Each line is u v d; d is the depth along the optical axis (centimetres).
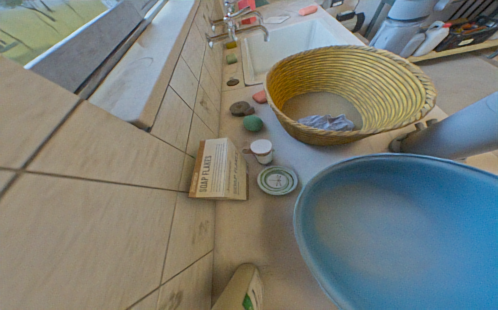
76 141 11.4
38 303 8.4
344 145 35.3
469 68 136.0
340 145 35.6
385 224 25.7
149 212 16.7
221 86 60.6
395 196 27.5
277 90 41.9
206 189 19.3
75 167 11.1
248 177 36.2
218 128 46.9
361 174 27.7
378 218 26.3
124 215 13.9
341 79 40.4
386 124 28.5
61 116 10.8
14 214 8.2
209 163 21.4
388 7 130.9
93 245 11.3
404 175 24.6
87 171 11.7
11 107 8.7
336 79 41.2
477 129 19.5
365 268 23.4
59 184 10.1
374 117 33.9
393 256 23.4
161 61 23.4
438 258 22.1
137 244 14.7
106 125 13.8
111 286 12.0
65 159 10.6
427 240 23.5
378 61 32.0
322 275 17.1
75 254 10.3
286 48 85.3
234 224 31.5
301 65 40.1
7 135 8.4
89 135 12.3
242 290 18.6
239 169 27.9
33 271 8.5
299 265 25.6
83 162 11.6
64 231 9.9
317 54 37.8
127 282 13.2
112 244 12.6
